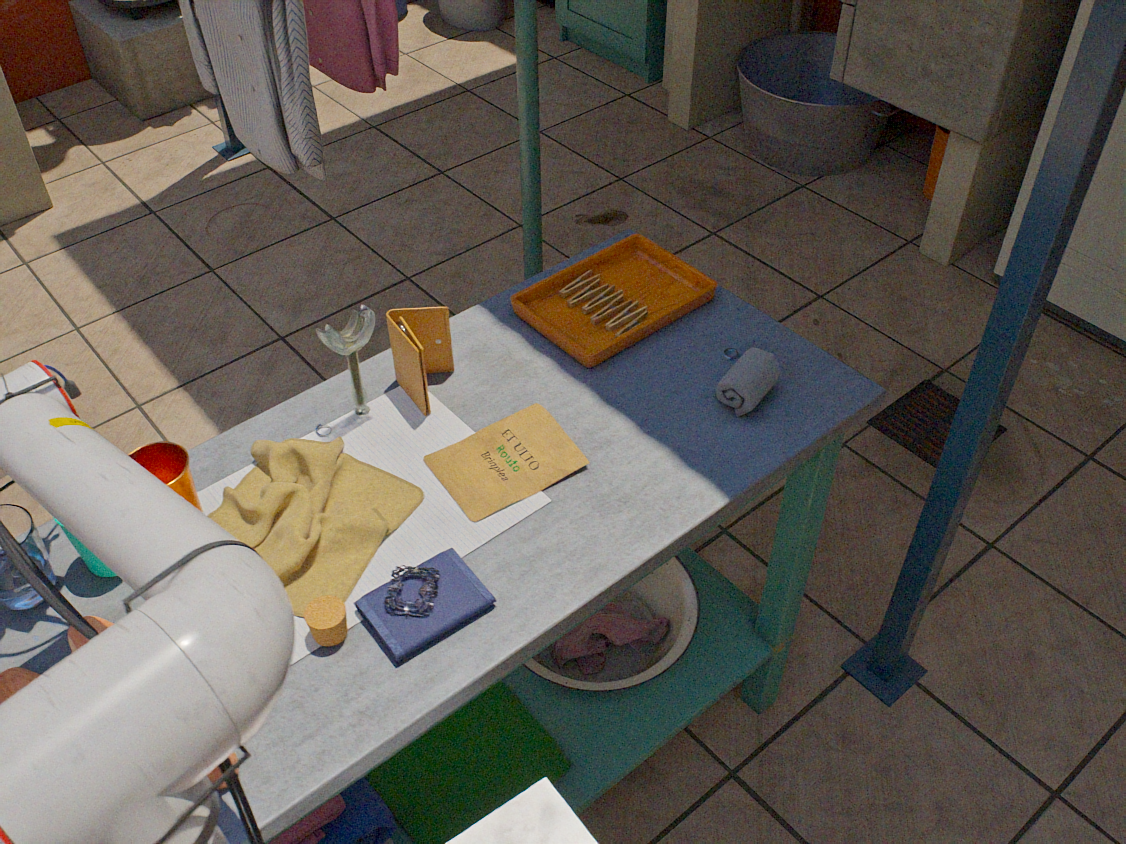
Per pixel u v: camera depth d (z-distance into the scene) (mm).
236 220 3206
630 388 1437
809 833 1801
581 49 4035
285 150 1908
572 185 3322
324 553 1225
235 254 3075
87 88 3871
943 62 2620
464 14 4126
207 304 2902
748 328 1527
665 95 3754
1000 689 1998
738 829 1810
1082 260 2648
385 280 2971
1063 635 2083
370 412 1406
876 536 2277
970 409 1533
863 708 1975
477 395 1431
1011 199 3030
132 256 3076
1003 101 2595
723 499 1289
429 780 1633
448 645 1142
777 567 1692
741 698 1988
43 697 625
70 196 3325
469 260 3034
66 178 3407
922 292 2900
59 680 635
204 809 678
